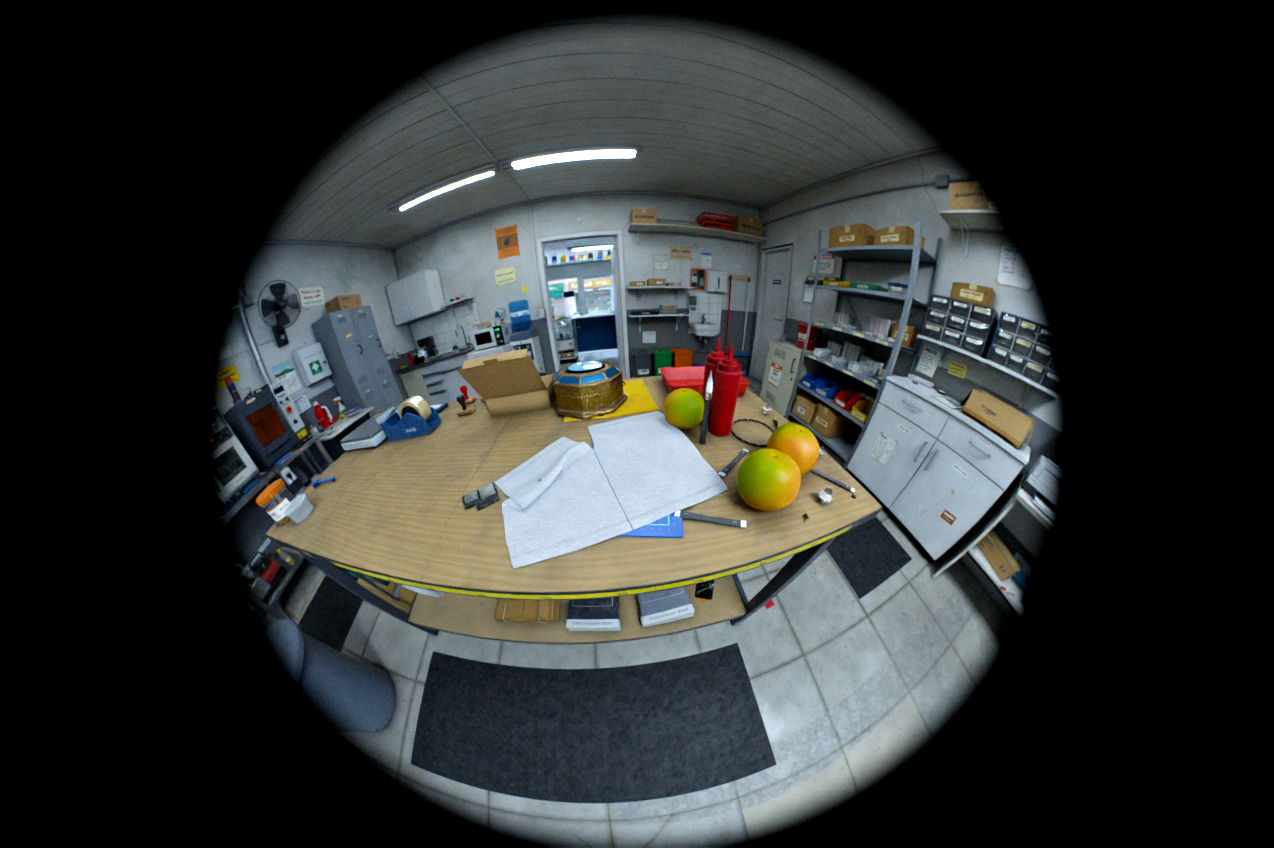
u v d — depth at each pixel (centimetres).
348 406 143.5
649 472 41.6
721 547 28.4
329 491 33.5
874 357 137.5
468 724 37.5
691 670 64.8
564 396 59.4
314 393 104.0
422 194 98.1
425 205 120.5
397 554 24.5
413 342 249.7
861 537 101.8
